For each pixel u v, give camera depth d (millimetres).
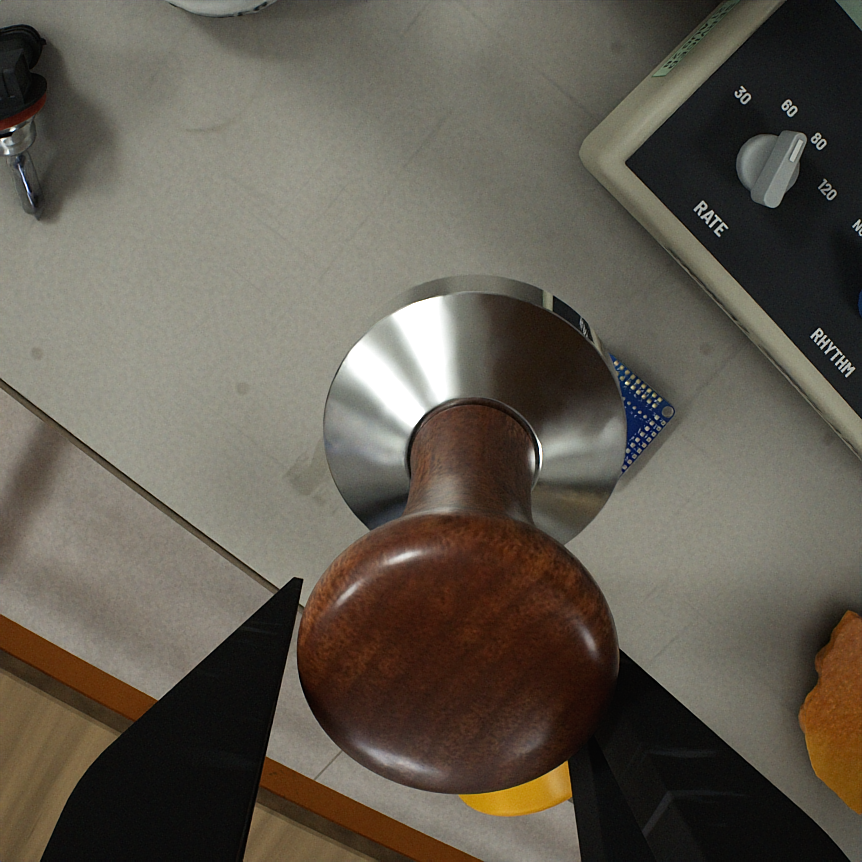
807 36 323
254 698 146
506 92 372
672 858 139
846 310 348
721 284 347
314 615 152
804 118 330
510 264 389
